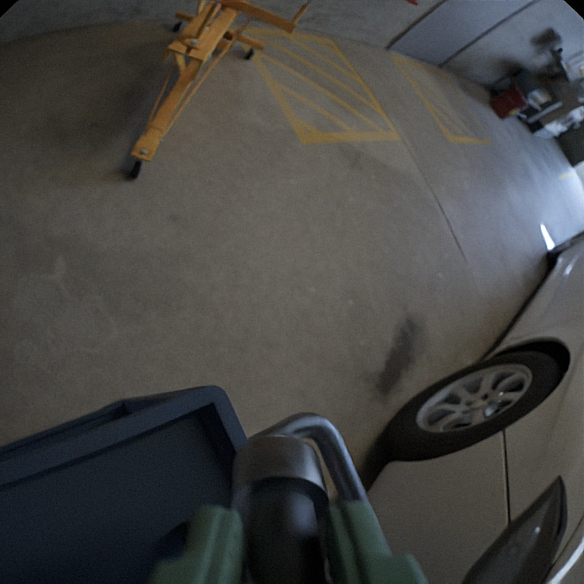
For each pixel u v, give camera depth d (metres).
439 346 1.641
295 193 1.428
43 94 0.961
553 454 0.600
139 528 0.205
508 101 3.288
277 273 1.288
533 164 3.757
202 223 1.190
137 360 0.975
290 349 1.236
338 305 1.388
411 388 1.479
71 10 0.954
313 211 1.450
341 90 1.828
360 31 2.074
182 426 0.245
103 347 0.933
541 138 4.969
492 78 3.492
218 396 0.242
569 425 0.637
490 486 0.657
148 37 1.266
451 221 1.999
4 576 0.131
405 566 0.053
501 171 2.827
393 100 2.107
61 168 0.968
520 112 3.970
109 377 0.921
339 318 1.375
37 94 0.947
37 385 0.802
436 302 1.709
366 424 1.315
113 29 1.178
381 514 0.841
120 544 0.193
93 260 0.974
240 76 1.468
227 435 0.240
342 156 1.642
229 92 1.406
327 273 1.401
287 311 1.269
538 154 4.219
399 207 1.755
